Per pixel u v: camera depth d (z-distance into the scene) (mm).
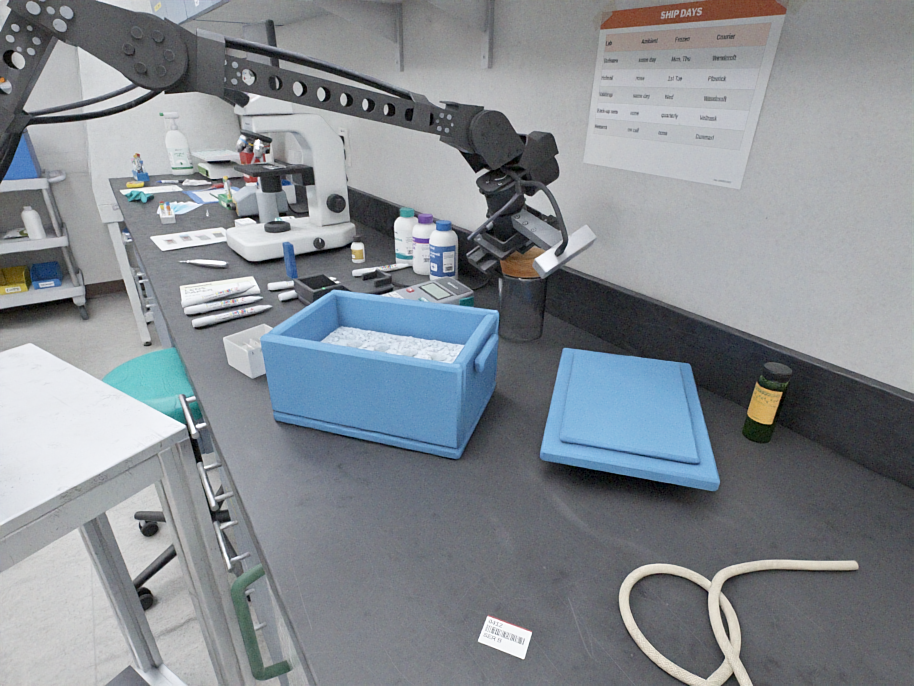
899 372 589
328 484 585
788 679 396
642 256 840
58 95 3081
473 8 972
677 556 498
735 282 722
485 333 656
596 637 424
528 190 772
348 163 1704
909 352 577
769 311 693
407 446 635
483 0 977
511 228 794
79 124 3182
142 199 1950
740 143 671
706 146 709
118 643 1369
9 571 1569
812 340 657
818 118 595
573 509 552
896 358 589
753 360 700
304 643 418
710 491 578
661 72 737
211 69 550
